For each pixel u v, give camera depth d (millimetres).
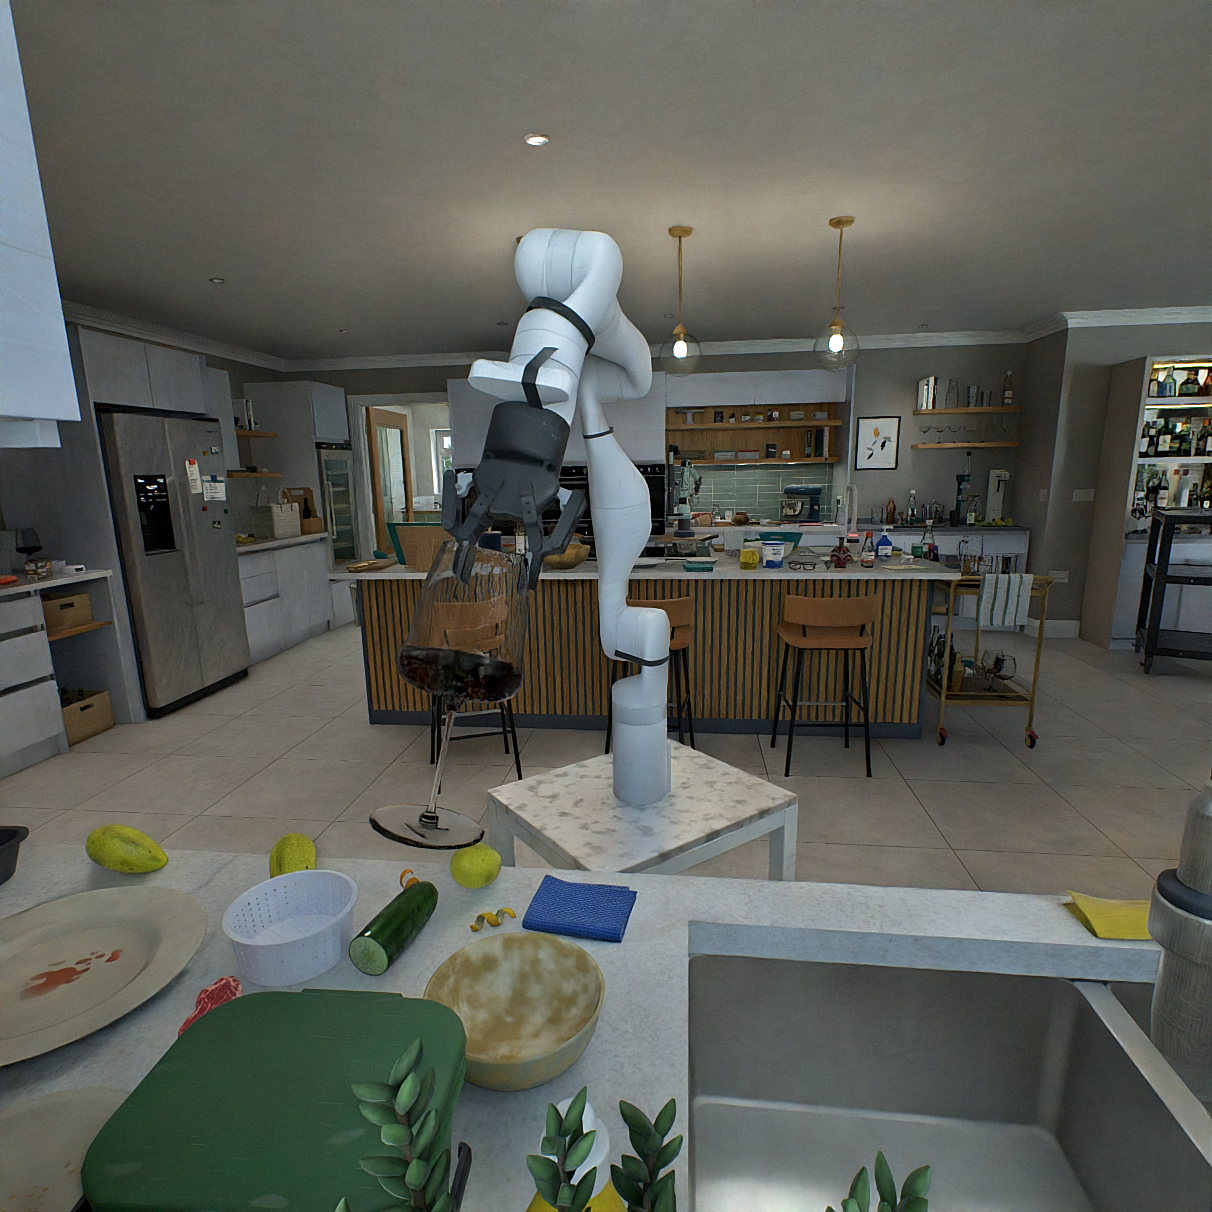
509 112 2111
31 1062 615
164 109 2055
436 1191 138
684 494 5623
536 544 640
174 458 4260
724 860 2566
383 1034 430
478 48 1788
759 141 2330
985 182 2707
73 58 1796
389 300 4379
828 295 4471
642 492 1058
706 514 6002
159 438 4138
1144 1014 741
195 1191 338
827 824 2807
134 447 3953
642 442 5846
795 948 777
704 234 3253
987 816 2845
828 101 2081
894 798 3013
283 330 5218
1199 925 390
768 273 3933
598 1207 302
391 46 1773
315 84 1939
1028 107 2137
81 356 3709
